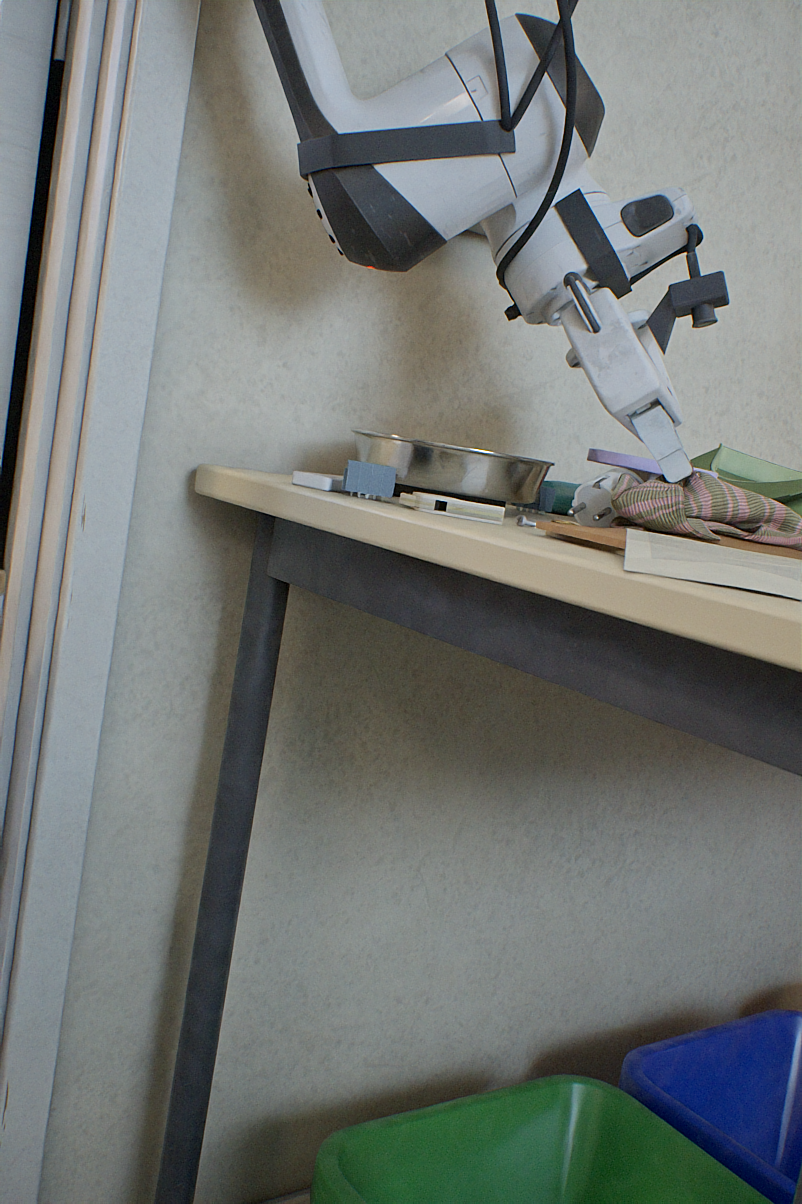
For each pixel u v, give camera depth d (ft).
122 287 2.553
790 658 1.464
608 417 3.599
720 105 3.606
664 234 2.488
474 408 3.274
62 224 2.613
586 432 3.556
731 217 3.742
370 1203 2.987
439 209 2.309
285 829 3.187
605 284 2.528
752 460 3.520
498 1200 3.251
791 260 3.966
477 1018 3.818
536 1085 3.329
